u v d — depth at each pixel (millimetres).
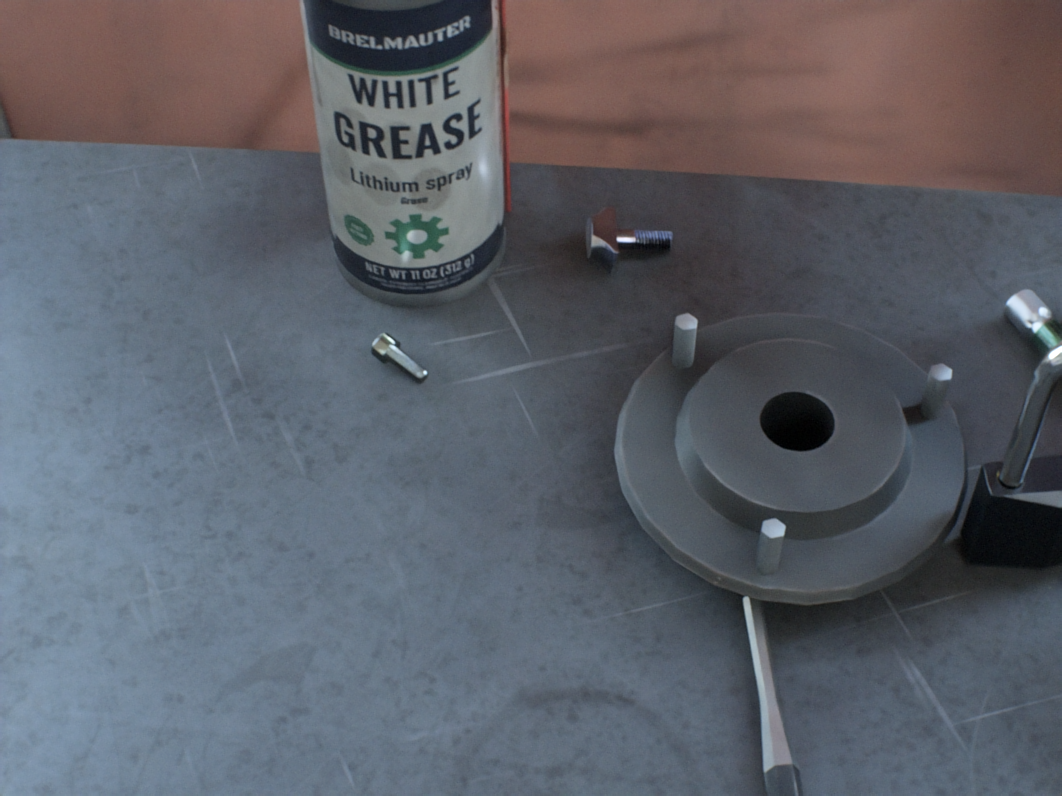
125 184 691
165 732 542
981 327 644
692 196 686
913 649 561
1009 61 1059
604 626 566
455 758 537
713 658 559
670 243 662
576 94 1110
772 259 665
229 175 693
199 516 593
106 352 637
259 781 532
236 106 1141
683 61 1082
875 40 1055
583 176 692
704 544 561
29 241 672
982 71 1067
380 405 622
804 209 681
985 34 1044
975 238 672
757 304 651
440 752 538
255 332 643
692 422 577
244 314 648
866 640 563
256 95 1132
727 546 560
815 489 560
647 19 1058
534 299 653
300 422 617
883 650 560
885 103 1095
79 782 531
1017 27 1038
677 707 548
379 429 615
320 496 598
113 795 529
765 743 533
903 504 569
